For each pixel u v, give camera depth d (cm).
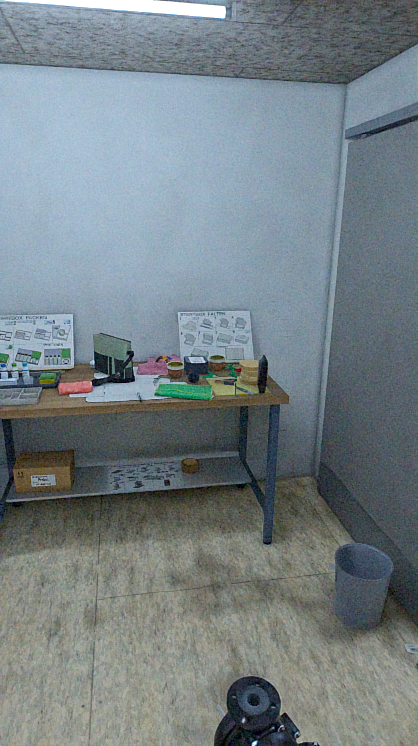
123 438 300.9
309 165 271.1
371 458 241.5
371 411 239.5
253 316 291.7
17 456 292.8
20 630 206.1
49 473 266.3
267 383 251.2
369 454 243.3
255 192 270.5
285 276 287.7
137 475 287.7
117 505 296.3
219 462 304.3
